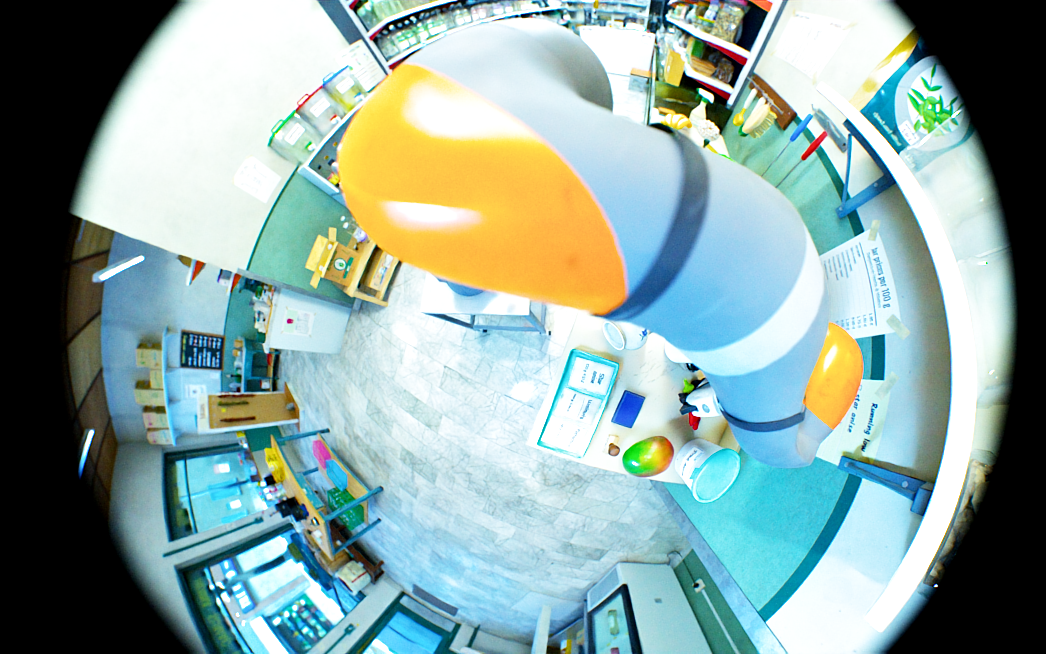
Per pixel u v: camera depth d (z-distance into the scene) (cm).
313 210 84.9
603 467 41.4
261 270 59.1
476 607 90.1
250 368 134.2
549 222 5.3
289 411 152.3
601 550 98.5
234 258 36.6
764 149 28.9
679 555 80.7
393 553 116.0
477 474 125.7
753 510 15.9
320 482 146.9
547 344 134.3
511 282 7.8
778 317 5.2
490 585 99.1
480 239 6.0
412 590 99.4
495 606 89.6
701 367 11.1
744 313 5.9
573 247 5.8
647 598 48.9
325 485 144.7
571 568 97.1
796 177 19.1
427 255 7.0
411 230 5.9
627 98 172.4
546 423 45.0
